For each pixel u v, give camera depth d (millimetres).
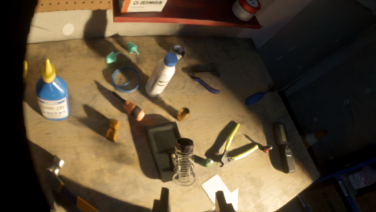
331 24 1408
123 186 435
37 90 258
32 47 334
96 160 410
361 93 2003
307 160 968
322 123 2249
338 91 2122
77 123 405
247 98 870
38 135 298
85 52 486
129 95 558
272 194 758
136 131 532
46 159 296
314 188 1904
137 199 447
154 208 153
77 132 396
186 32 804
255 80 980
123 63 580
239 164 729
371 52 1911
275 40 1260
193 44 824
